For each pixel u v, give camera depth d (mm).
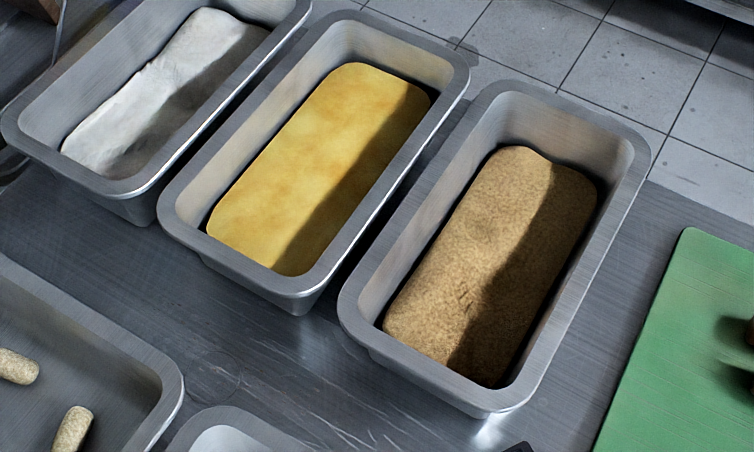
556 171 820
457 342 714
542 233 779
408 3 2336
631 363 734
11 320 766
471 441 710
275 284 679
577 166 821
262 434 645
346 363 749
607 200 774
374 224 833
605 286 796
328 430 714
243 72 811
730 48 2247
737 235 829
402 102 846
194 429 647
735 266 790
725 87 2166
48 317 725
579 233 781
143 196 774
